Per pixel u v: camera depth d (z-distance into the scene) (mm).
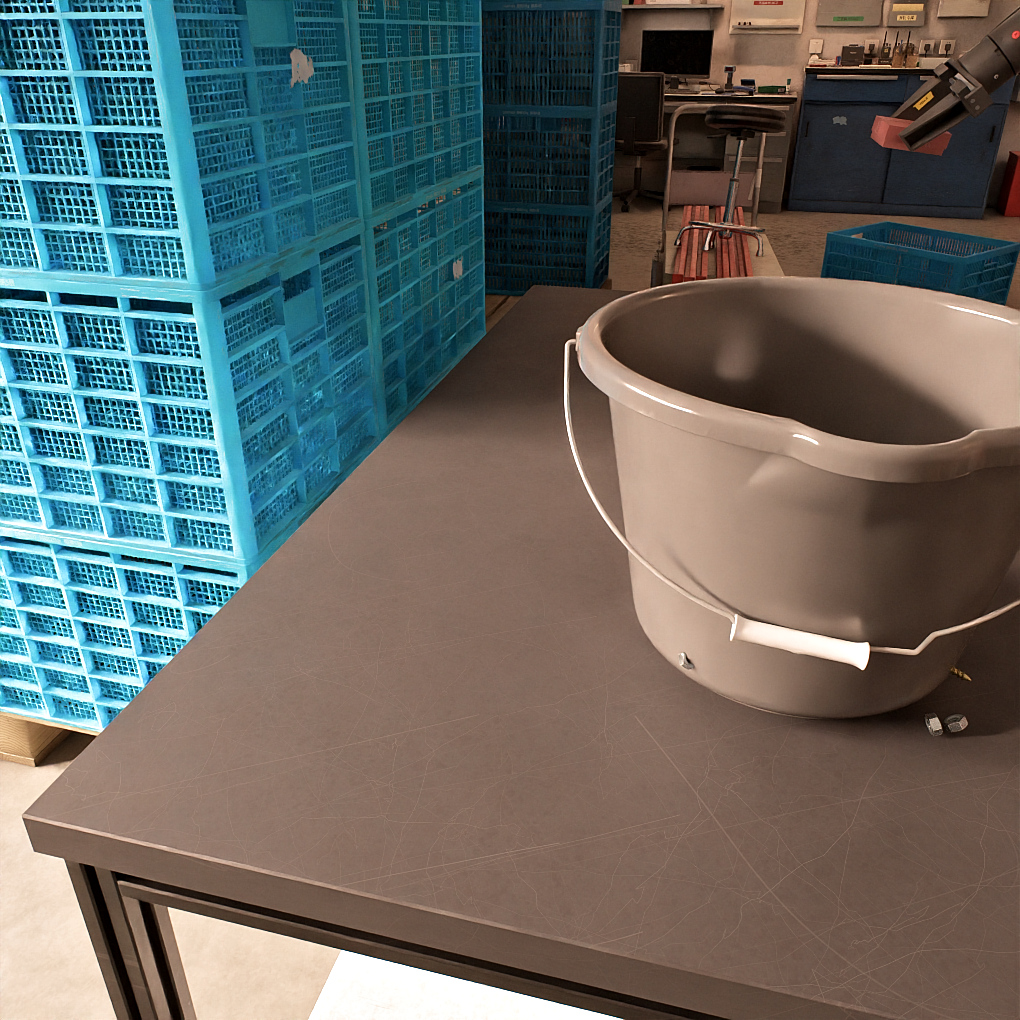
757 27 6320
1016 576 793
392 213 1497
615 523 878
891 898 498
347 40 1272
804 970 460
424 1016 923
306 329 1284
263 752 599
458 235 1885
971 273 3530
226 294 1057
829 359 758
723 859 521
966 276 3487
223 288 1050
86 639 1363
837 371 759
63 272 1063
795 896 499
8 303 1103
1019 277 4668
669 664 682
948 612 559
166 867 537
